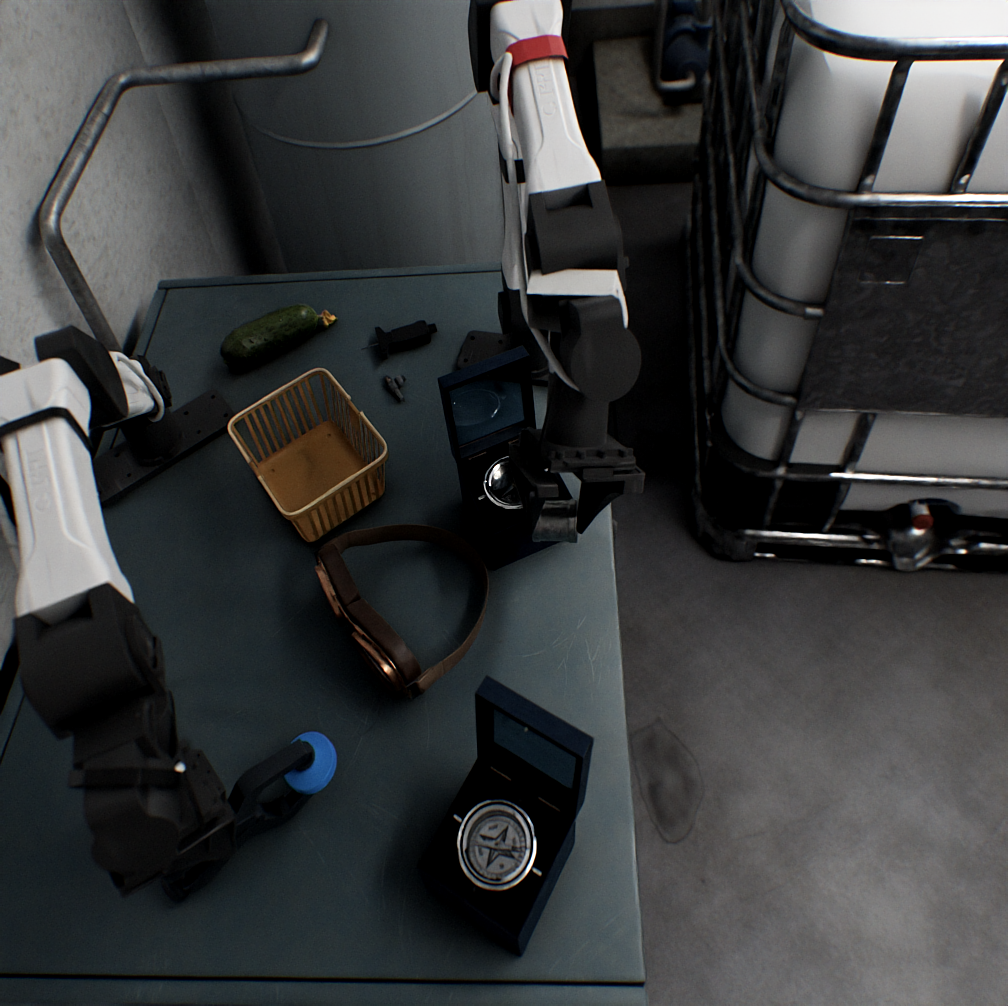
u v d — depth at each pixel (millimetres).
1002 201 1288
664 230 2831
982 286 1398
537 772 739
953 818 1709
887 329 1487
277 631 917
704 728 1856
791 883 1665
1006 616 1948
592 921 729
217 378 1146
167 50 1461
